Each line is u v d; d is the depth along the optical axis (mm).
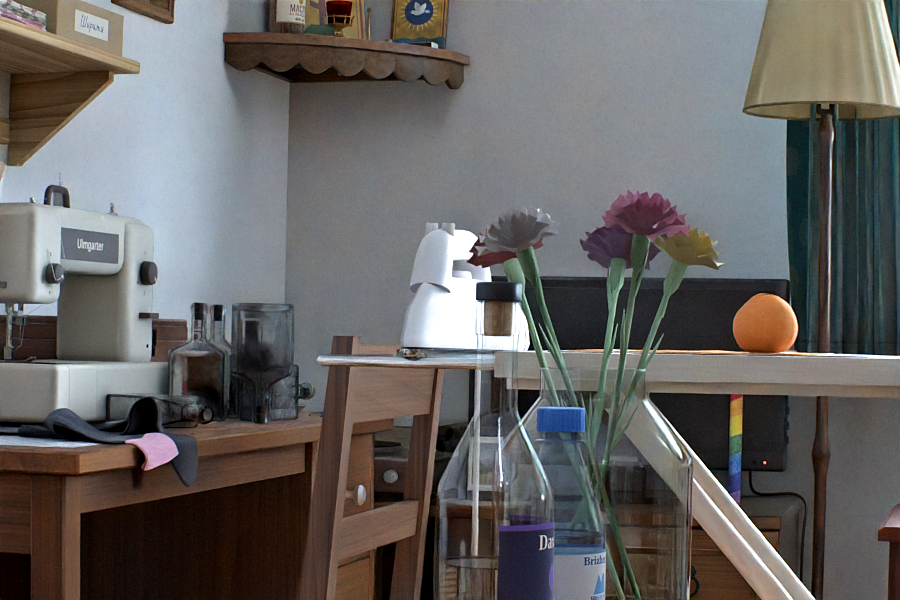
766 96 3363
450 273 1787
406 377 2407
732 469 3453
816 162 3597
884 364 1568
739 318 1680
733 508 1813
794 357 1586
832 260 3578
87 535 2747
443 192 4065
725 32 3921
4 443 1985
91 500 2002
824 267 3428
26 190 2980
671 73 3948
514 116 4029
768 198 3894
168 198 3529
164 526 2717
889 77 3344
